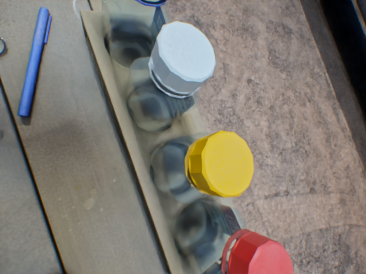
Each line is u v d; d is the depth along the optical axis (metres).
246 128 1.164
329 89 1.853
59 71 0.206
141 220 0.216
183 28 0.113
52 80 0.201
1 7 0.192
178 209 0.195
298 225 1.219
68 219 0.184
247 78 1.266
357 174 1.778
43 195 0.178
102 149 0.211
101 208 0.199
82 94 0.212
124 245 0.203
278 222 1.135
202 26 1.154
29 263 0.165
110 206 0.204
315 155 1.488
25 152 0.184
